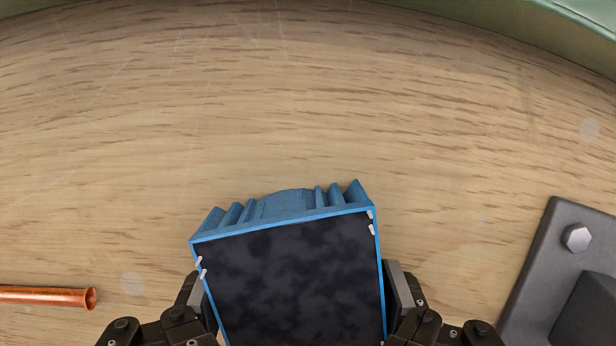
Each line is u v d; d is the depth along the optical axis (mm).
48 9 105
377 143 141
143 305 192
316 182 152
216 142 143
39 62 119
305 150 144
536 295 169
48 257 176
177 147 144
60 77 124
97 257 176
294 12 111
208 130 140
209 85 129
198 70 125
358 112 134
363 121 136
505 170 142
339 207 123
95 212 161
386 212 158
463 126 133
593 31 62
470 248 165
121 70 124
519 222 155
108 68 123
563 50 96
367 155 144
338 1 108
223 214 157
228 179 152
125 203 159
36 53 116
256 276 137
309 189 153
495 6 74
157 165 149
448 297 182
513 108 126
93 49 118
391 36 115
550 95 120
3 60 116
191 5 109
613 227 143
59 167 148
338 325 149
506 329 182
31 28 109
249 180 152
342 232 126
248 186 154
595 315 148
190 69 125
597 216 141
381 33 114
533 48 109
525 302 172
